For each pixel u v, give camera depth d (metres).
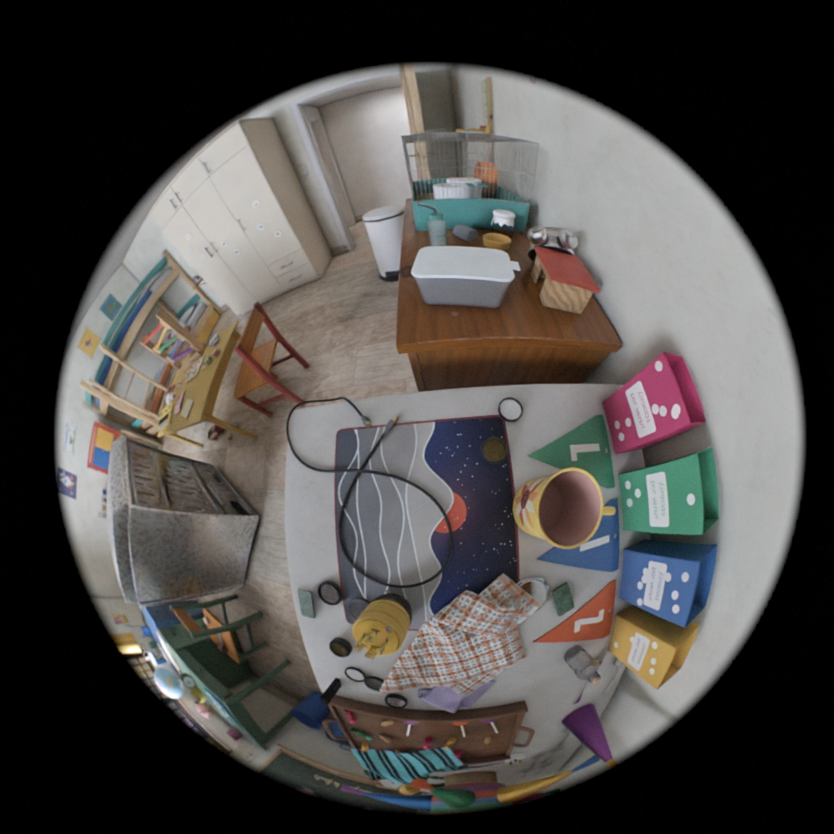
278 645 0.771
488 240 0.385
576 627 0.212
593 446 0.295
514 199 0.396
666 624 0.097
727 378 0.082
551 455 0.300
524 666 0.203
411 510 0.300
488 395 0.338
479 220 0.422
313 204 1.068
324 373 1.260
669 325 0.175
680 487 0.141
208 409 0.779
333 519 0.306
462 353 0.381
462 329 0.332
